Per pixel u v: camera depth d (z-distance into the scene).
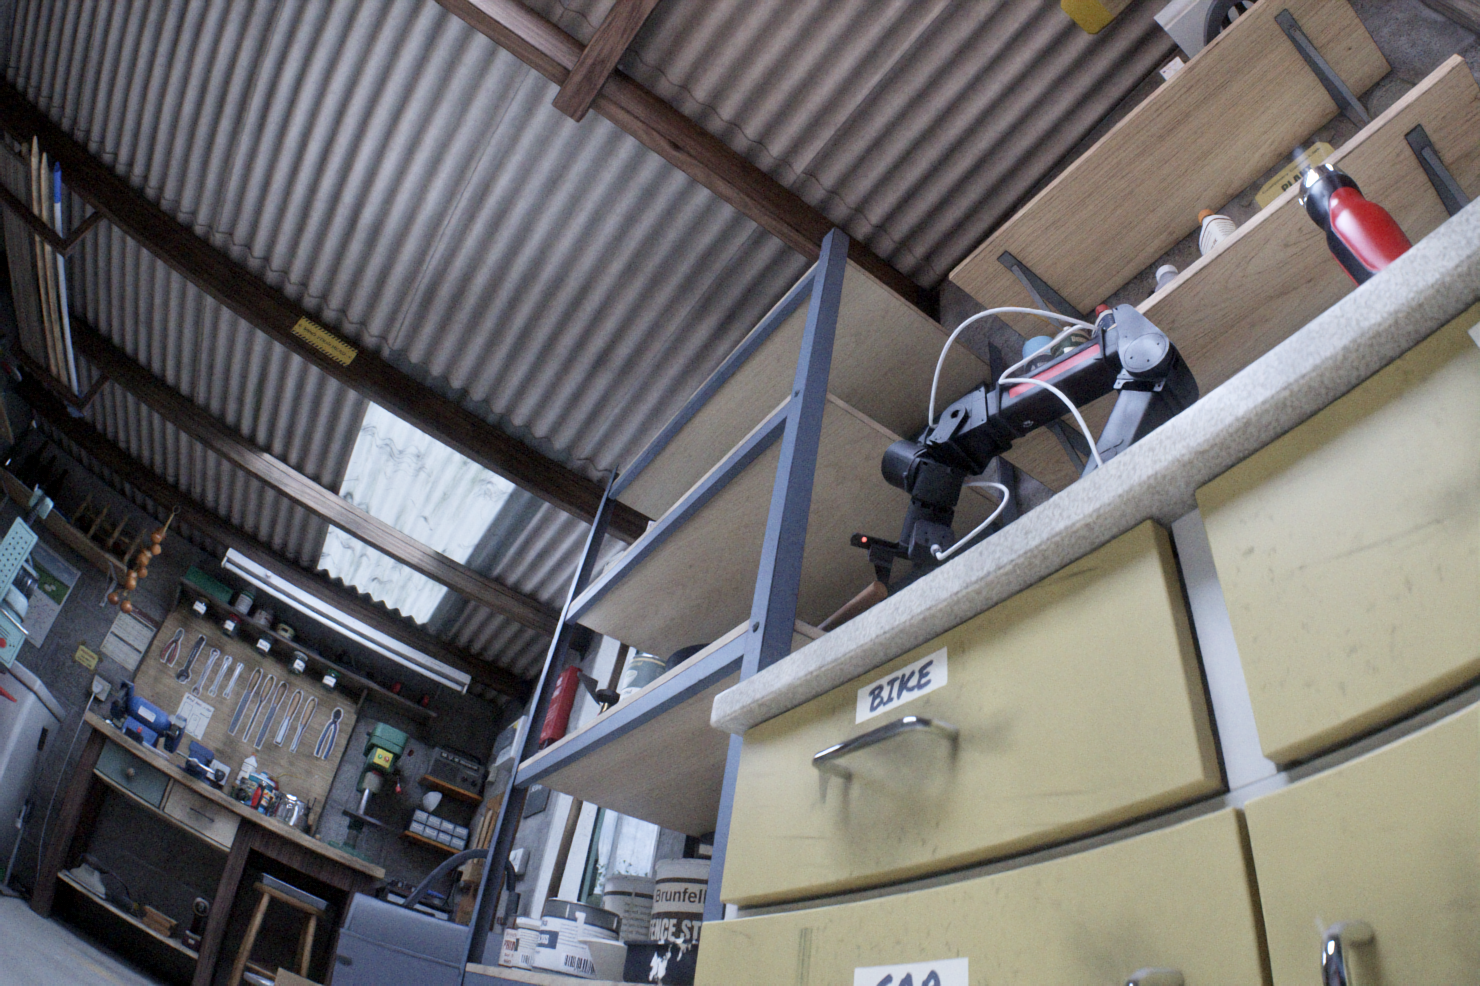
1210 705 0.336
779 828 0.494
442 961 1.279
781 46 1.592
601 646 2.669
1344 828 0.228
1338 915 0.210
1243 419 0.354
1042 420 0.905
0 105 1.242
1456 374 0.289
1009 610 0.444
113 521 2.459
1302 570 0.307
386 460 2.314
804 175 1.780
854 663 0.519
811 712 0.545
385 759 2.599
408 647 2.908
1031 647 0.413
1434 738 0.221
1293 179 1.117
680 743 1.032
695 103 1.650
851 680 0.537
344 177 1.690
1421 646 0.245
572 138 1.694
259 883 1.913
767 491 1.195
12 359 1.956
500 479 2.331
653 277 1.919
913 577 1.313
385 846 2.659
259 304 1.765
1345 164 0.787
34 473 2.203
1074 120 1.738
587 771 1.164
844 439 1.111
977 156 1.768
